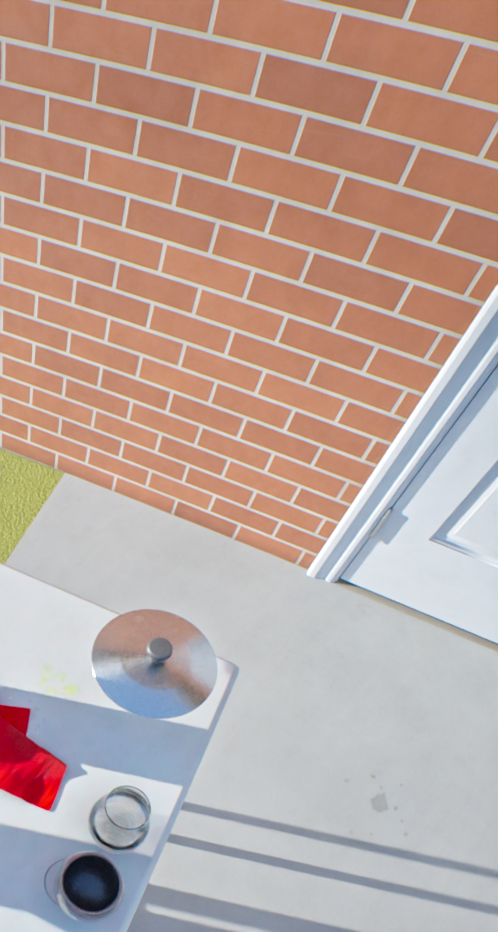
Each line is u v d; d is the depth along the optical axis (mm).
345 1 970
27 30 1190
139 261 1450
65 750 931
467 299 1212
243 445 1711
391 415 1461
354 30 992
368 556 1803
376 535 1736
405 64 996
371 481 1597
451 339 1280
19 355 1814
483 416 1366
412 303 1262
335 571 1887
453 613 1816
